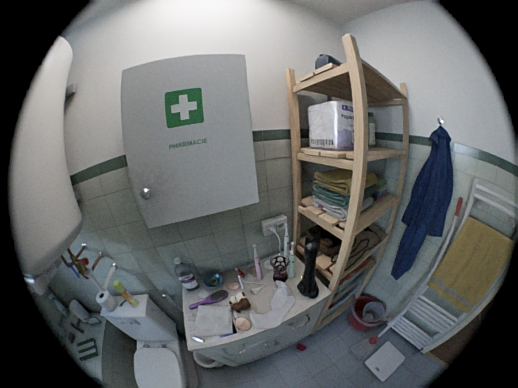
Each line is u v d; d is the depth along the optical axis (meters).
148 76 0.264
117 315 0.356
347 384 0.318
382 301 0.805
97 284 0.283
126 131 0.287
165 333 0.513
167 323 0.587
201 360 0.555
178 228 0.583
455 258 0.276
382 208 0.596
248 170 0.479
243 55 0.354
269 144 0.654
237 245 0.735
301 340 0.827
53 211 0.125
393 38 0.353
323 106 0.512
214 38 0.408
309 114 0.604
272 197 0.740
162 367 0.307
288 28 0.499
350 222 0.460
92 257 0.390
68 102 0.180
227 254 0.726
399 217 0.715
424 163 0.499
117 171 0.409
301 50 0.571
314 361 0.613
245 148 0.454
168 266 0.603
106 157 0.376
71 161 0.277
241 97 0.400
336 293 0.693
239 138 0.437
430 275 0.389
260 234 0.775
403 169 0.620
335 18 0.525
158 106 0.310
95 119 0.303
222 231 0.678
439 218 0.409
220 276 0.685
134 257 0.512
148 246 0.537
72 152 0.271
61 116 0.137
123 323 0.366
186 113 0.351
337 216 0.586
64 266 0.261
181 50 0.377
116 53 0.237
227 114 0.401
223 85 0.367
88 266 0.375
